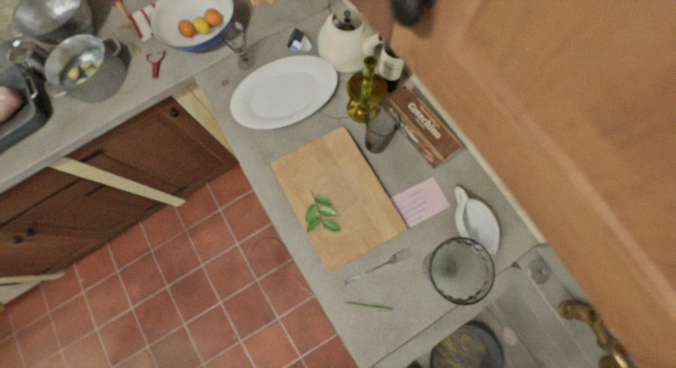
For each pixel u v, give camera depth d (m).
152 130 1.029
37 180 0.897
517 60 0.177
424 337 0.672
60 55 0.814
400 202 0.763
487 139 0.243
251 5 0.960
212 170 1.566
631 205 0.159
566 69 0.149
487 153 0.253
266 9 0.954
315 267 0.720
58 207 1.069
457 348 0.836
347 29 0.764
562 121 0.173
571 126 0.168
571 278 0.653
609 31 0.121
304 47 0.887
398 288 0.704
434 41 0.233
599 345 0.613
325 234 0.721
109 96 0.854
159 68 0.891
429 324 0.681
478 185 0.776
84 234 1.340
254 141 0.815
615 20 0.117
